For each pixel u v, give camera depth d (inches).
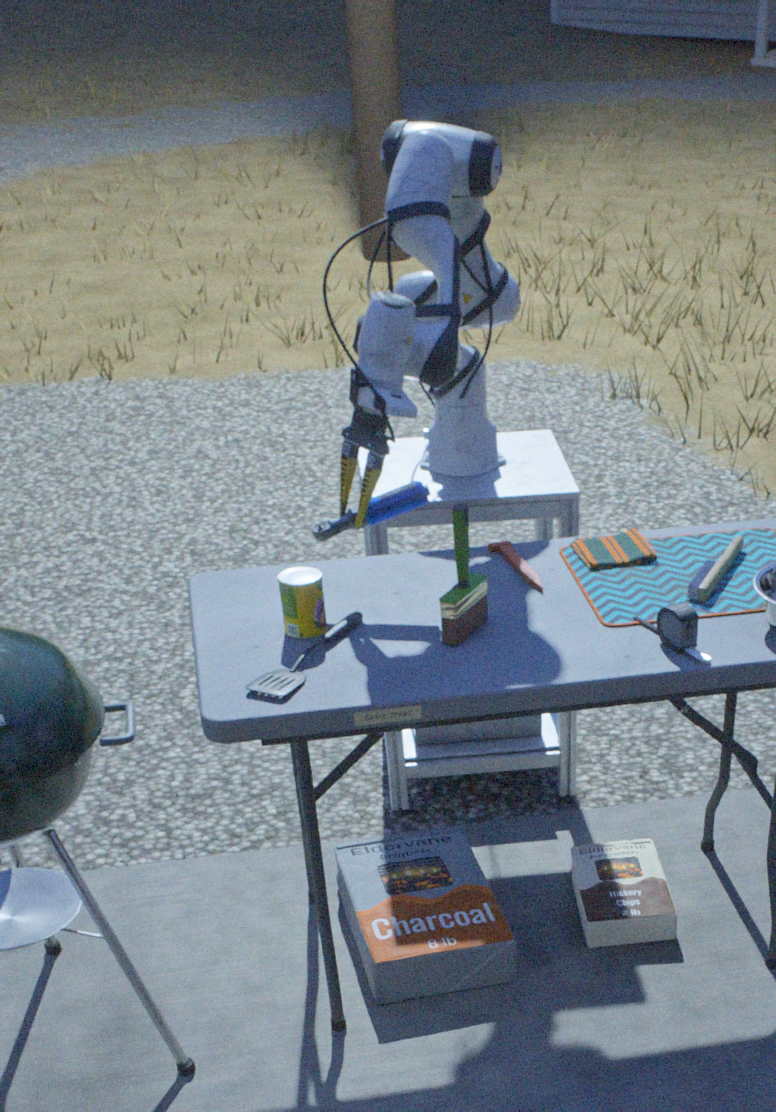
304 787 102.14
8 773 88.84
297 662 96.65
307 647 99.49
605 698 96.50
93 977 118.80
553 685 95.15
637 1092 107.73
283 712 92.50
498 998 116.26
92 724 93.76
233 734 92.42
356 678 95.94
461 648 99.16
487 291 111.21
